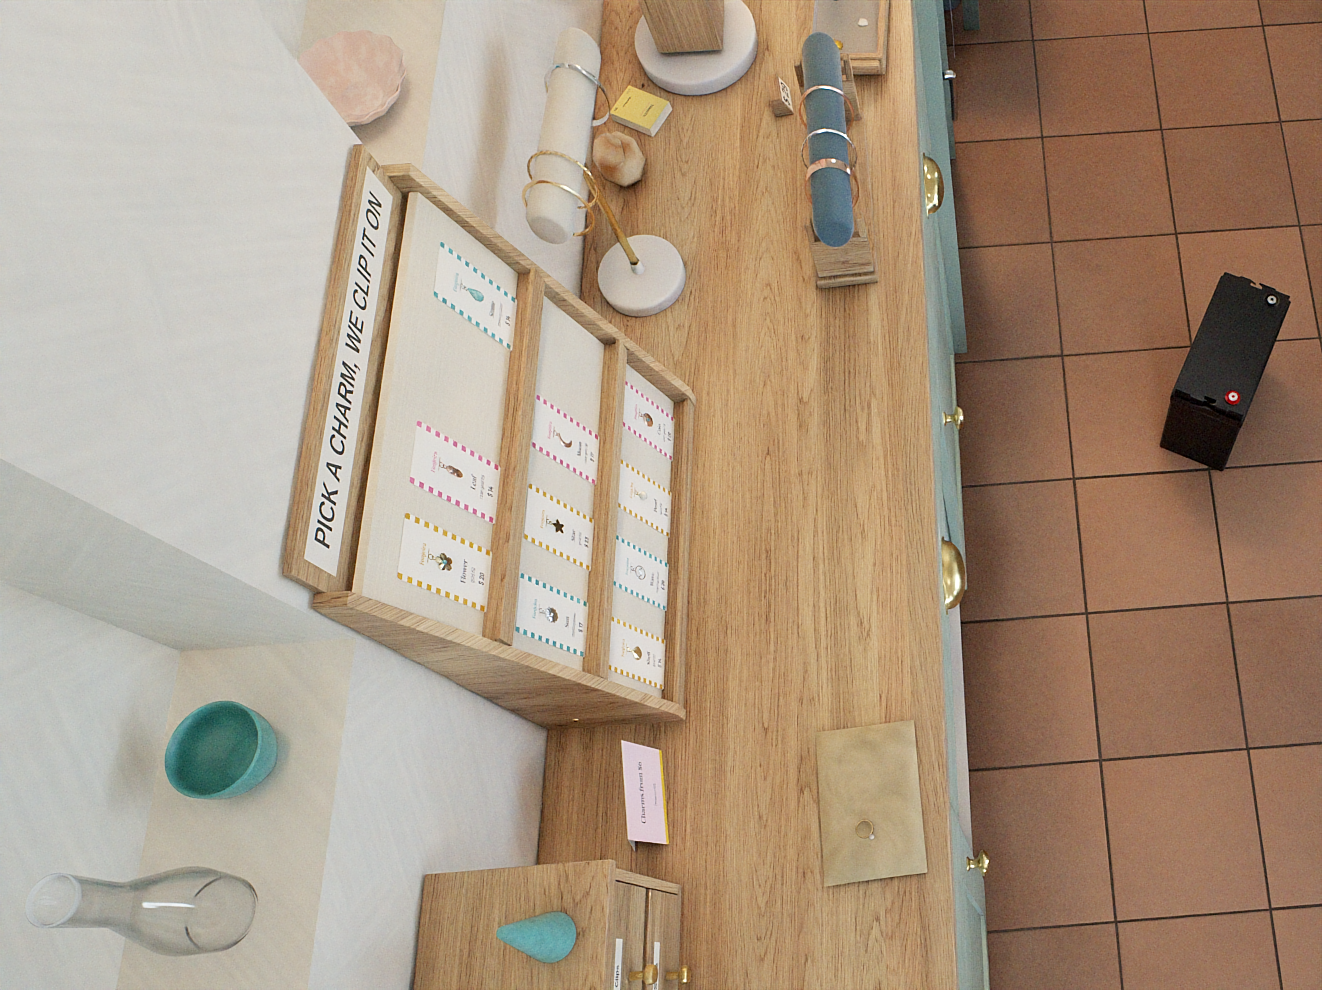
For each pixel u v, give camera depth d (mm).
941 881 914
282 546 620
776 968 890
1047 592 1995
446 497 738
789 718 960
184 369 553
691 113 1182
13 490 473
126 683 638
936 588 1001
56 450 474
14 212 461
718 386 1070
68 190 489
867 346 1085
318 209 675
